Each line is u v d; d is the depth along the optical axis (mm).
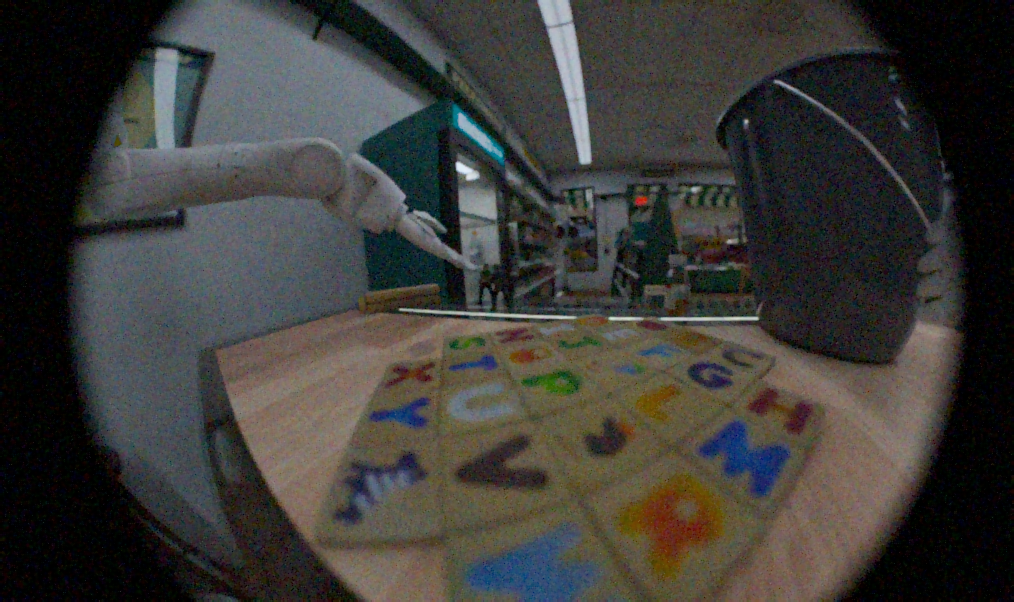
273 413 109
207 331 369
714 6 672
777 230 146
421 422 119
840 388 71
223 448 71
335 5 419
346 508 57
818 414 61
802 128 86
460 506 66
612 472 78
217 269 406
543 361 190
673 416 103
